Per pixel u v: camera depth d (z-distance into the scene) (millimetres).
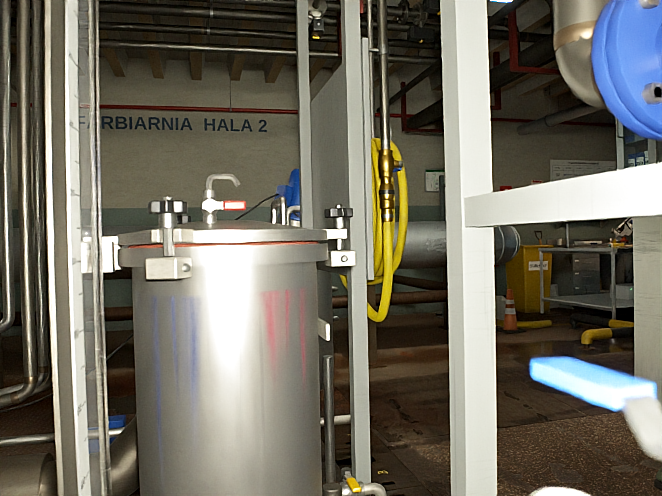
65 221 618
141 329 896
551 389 3575
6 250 2039
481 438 779
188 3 4744
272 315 876
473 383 776
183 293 847
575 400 3313
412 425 2963
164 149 6714
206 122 6838
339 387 3786
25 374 1462
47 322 1544
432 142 7591
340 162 1665
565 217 557
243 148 6952
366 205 1423
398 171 1682
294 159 7114
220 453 845
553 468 2347
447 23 796
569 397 3380
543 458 2460
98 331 622
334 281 7247
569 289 7568
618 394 229
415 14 4620
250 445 856
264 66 6908
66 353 604
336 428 2957
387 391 3654
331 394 2227
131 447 1256
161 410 867
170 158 6732
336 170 1715
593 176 515
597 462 2388
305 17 2073
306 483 928
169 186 6730
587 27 606
